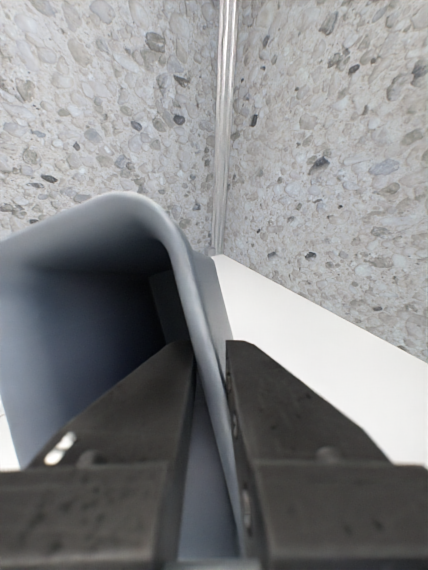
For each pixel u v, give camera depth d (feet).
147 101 1.401
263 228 1.729
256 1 1.302
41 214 1.329
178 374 0.263
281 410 0.203
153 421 0.190
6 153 1.137
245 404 0.210
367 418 0.824
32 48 1.044
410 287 1.052
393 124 0.950
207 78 1.555
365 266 1.190
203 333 0.267
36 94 1.112
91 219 0.310
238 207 1.906
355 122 1.058
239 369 0.274
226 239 2.178
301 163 1.332
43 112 1.152
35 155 1.203
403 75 0.889
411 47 0.853
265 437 0.173
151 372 0.268
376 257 1.135
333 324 1.319
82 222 0.314
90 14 1.106
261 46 1.348
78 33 1.109
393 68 0.907
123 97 1.321
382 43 0.915
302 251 1.491
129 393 0.228
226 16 1.391
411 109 0.895
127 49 1.241
